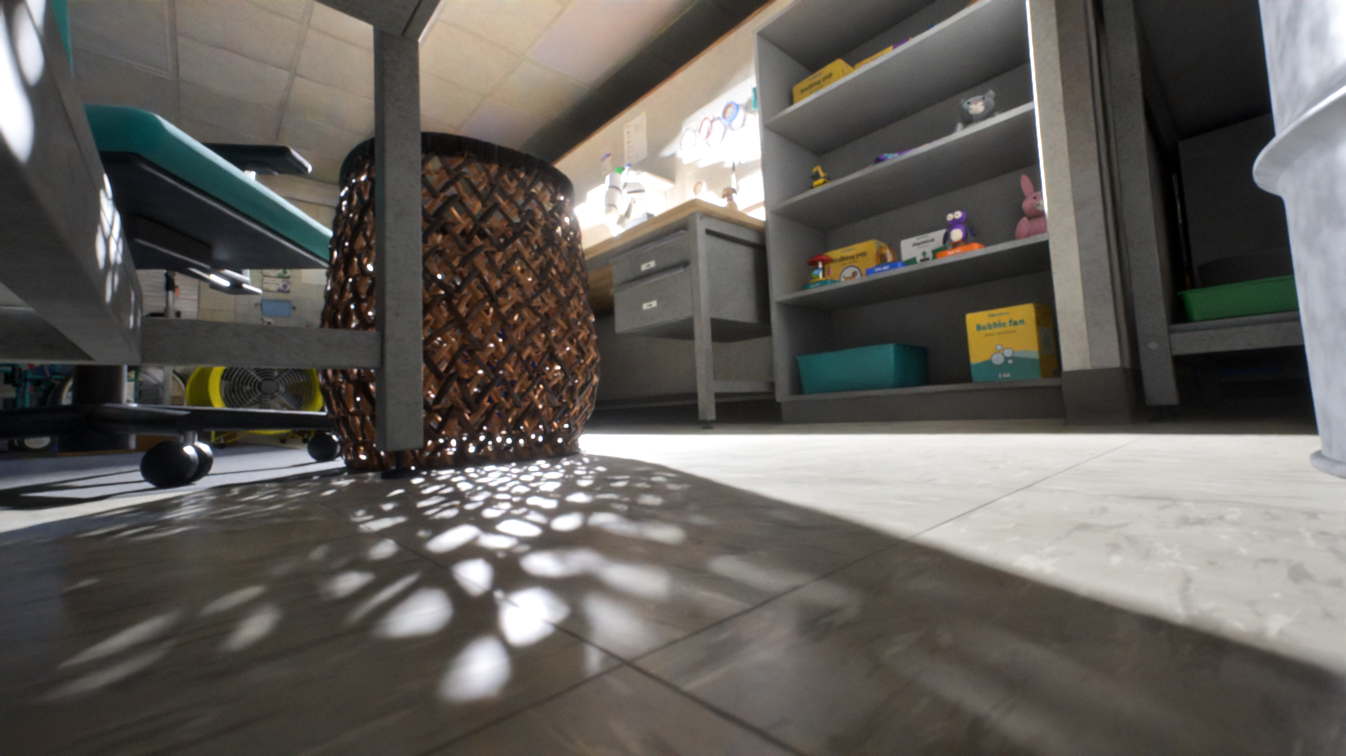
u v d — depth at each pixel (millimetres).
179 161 637
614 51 3840
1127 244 1004
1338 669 109
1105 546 198
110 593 201
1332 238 318
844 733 92
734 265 1937
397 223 587
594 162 3514
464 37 3626
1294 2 334
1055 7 1015
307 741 98
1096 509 261
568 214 830
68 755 99
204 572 222
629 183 2638
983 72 1716
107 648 148
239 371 2057
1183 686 104
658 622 144
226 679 125
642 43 3767
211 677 126
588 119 4686
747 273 1983
